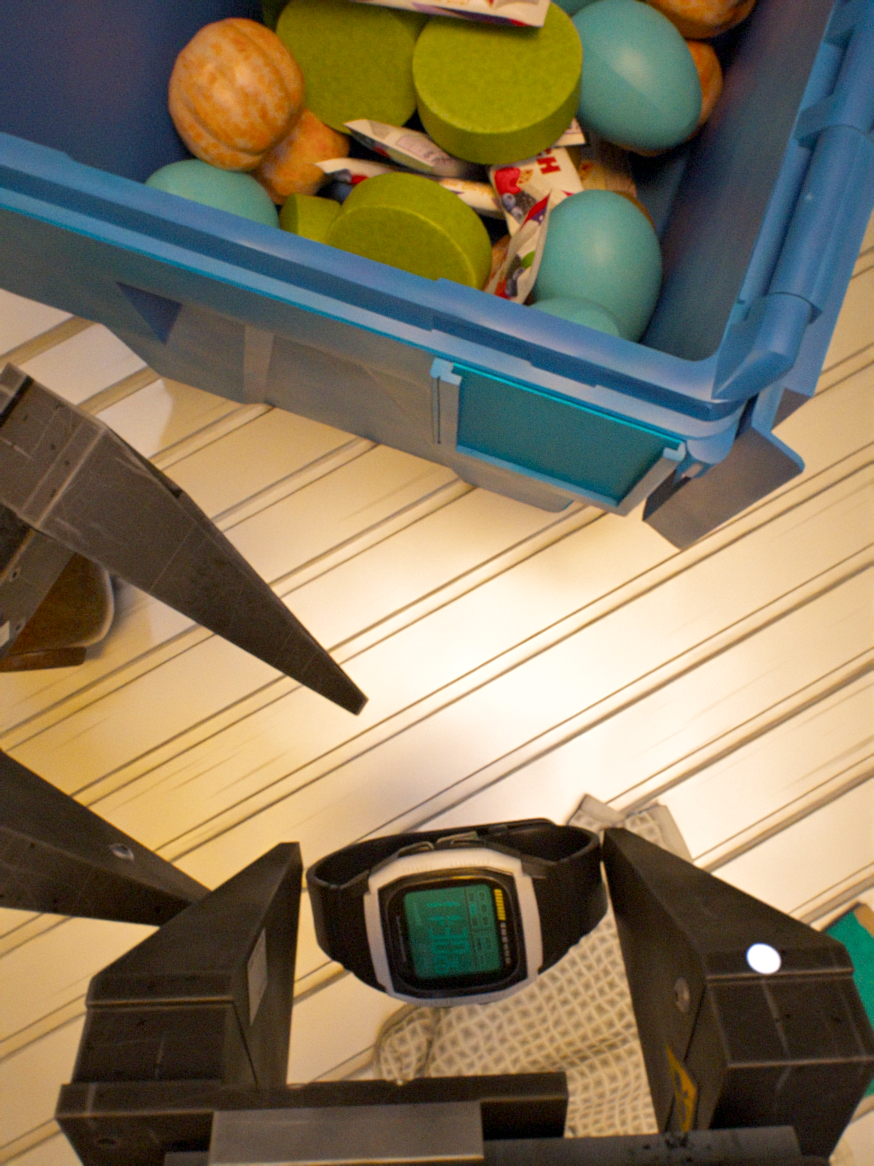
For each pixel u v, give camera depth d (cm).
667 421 27.6
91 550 20.5
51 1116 51.8
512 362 28.0
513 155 45.1
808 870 52.3
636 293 43.2
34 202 28.9
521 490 51.6
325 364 42.3
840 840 52.5
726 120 44.2
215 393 55.7
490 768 54.6
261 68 44.6
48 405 20.4
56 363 56.9
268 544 55.3
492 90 43.9
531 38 44.3
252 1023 18.2
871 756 53.1
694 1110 17.7
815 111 26.8
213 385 53.5
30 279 35.7
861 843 52.4
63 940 52.9
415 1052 49.4
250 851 53.2
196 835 54.6
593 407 27.8
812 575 54.3
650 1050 21.2
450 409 30.9
